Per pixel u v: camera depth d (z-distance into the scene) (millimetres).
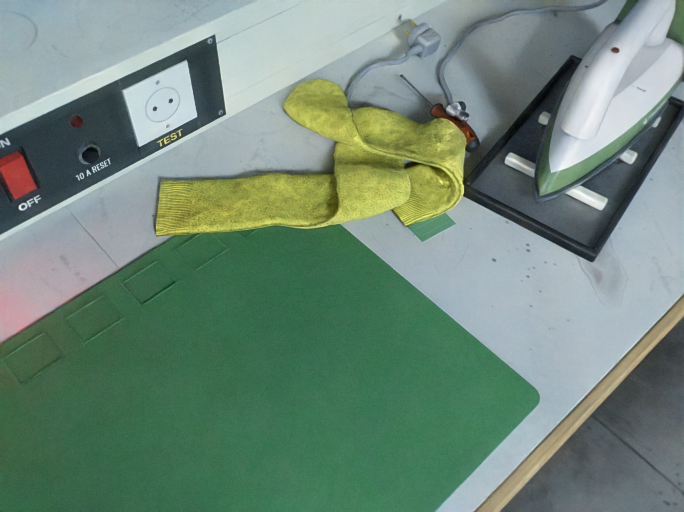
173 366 593
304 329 620
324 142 773
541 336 627
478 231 701
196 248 672
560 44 900
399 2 880
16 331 613
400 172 704
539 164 715
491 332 628
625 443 1473
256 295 641
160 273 653
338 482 536
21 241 675
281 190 706
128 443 550
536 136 778
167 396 576
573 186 708
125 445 549
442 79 838
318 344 611
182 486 531
